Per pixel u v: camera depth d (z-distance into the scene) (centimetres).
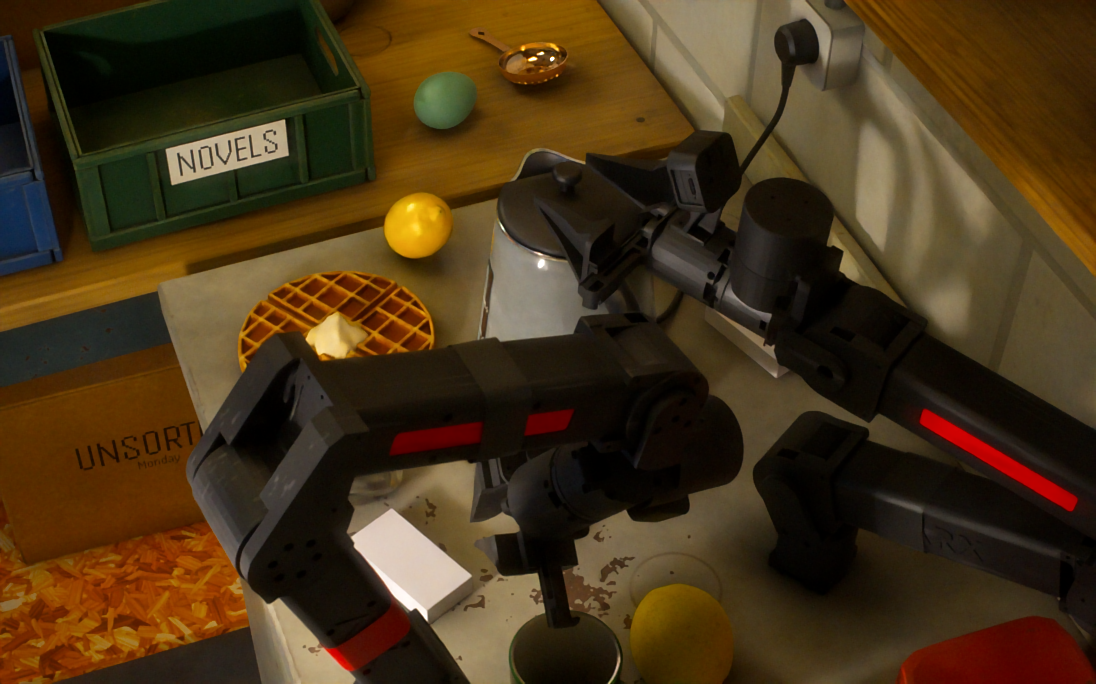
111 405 200.8
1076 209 88.3
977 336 140.1
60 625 208.8
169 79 181.2
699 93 181.9
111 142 174.3
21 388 196.7
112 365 199.8
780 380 148.3
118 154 156.3
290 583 90.1
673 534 135.9
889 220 149.3
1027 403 111.0
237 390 90.1
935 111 136.5
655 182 125.8
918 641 128.8
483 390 92.2
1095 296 121.8
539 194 130.7
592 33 191.9
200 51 180.4
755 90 168.2
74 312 166.7
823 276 114.4
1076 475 107.3
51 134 177.1
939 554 120.0
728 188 116.5
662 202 121.4
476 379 92.8
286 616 129.1
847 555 130.5
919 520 118.9
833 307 116.1
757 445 142.8
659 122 180.4
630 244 121.3
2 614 209.6
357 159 169.1
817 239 111.9
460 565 133.1
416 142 177.0
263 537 86.7
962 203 136.7
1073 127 93.5
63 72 174.8
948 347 114.0
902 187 145.5
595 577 132.6
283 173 167.3
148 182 161.0
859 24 143.4
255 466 89.7
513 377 93.5
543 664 122.3
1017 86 96.0
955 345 144.0
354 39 190.2
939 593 132.1
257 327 149.4
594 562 133.7
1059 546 112.5
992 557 116.5
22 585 213.0
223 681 229.8
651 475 106.2
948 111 96.8
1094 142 92.6
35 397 195.8
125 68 177.9
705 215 118.4
